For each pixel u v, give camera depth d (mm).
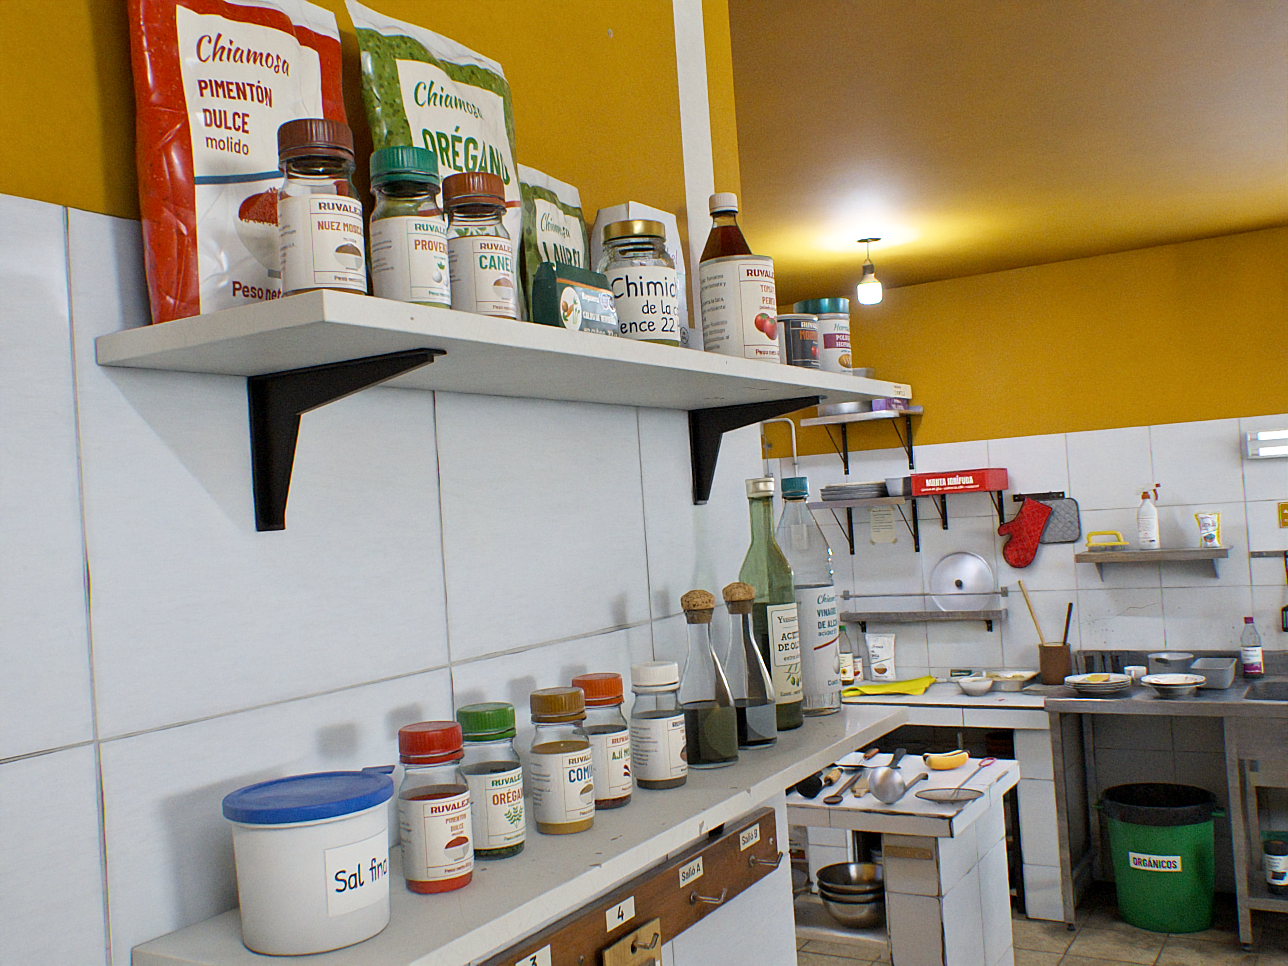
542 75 1212
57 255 743
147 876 767
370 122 906
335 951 721
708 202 1502
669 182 1421
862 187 3670
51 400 733
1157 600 4938
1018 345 5211
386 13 1021
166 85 760
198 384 826
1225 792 4822
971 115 3035
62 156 756
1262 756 4201
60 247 745
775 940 1512
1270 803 4740
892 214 4049
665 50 1434
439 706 1011
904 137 3184
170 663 792
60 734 723
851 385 1312
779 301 5648
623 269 1014
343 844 725
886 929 3389
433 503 1022
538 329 824
